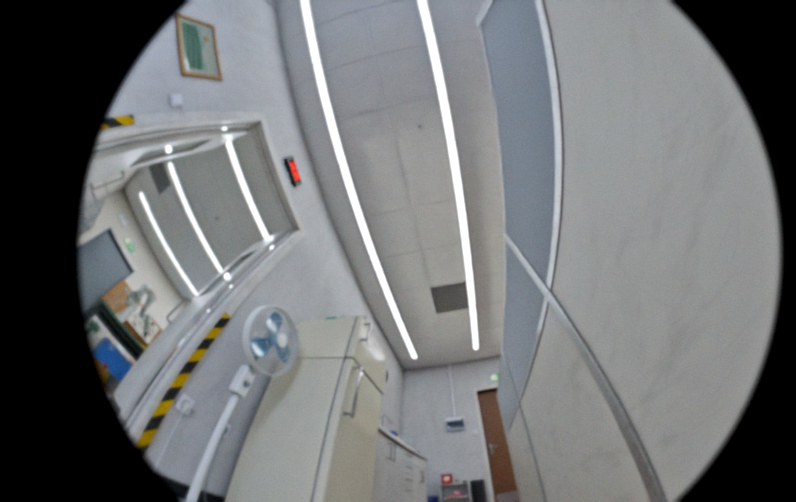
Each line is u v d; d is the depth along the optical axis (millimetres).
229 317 921
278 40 1342
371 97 1867
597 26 174
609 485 246
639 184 234
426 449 2756
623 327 308
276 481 538
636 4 94
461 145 2165
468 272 2952
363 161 2215
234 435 668
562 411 560
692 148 129
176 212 2255
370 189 2382
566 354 549
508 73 531
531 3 270
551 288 625
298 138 1894
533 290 780
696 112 105
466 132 2093
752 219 73
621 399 291
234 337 931
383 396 2896
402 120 2012
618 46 163
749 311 77
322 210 2320
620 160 260
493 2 401
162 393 403
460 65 1720
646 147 200
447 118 1975
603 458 302
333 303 2226
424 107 1950
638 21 109
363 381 1242
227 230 2515
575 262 470
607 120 257
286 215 1738
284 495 486
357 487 733
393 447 1476
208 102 776
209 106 792
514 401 1255
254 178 2187
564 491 447
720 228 115
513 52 448
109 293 880
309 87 1738
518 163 689
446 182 2374
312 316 1795
